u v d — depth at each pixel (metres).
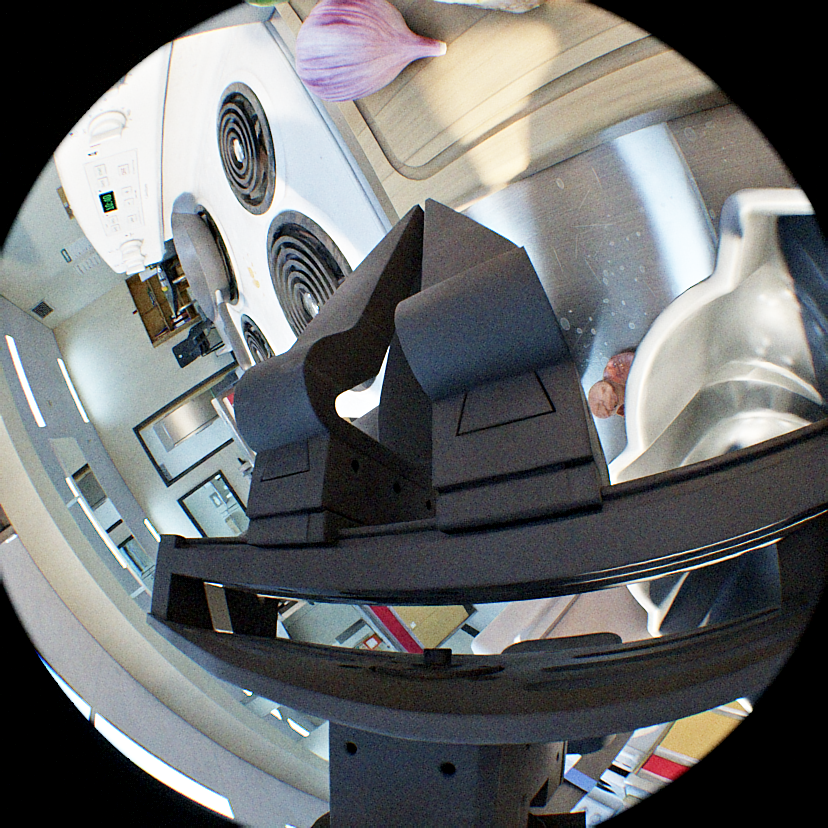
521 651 0.128
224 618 0.083
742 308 0.118
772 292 0.105
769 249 0.084
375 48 0.105
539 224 0.195
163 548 0.081
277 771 2.282
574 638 0.126
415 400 0.097
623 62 0.079
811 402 0.110
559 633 0.171
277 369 0.063
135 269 0.706
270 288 0.561
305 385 0.059
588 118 0.104
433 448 0.050
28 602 1.180
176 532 5.425
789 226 0.080
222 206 0.545
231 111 0.371
